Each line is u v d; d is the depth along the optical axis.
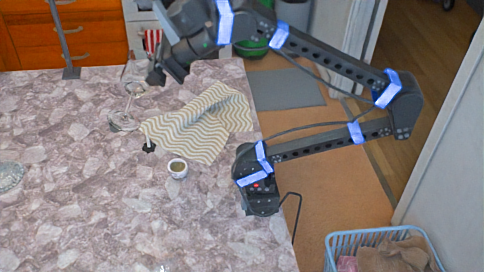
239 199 1.236
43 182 1.255
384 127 1.032
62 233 1.143
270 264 1.101
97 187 1.249
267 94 2.906
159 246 1.125
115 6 2.424
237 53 3.200
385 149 2.601
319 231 2.192
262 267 1.095
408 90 0.938
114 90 1.546
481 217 1.595
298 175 2.438
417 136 2.686
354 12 2.492
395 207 2.308
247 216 1.198
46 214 1.182
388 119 1.041
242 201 1.160
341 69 0.922
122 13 2.458
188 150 1.358
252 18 0.813
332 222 2.232
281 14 3.019
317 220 2.236
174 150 1.356
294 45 0.911
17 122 1.418
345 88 2.866
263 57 3.205
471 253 1.670
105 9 2.427
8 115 1.439
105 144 1.365
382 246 1.854
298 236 2.167
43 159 1.314
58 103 1.488
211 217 1.191
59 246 1.117
